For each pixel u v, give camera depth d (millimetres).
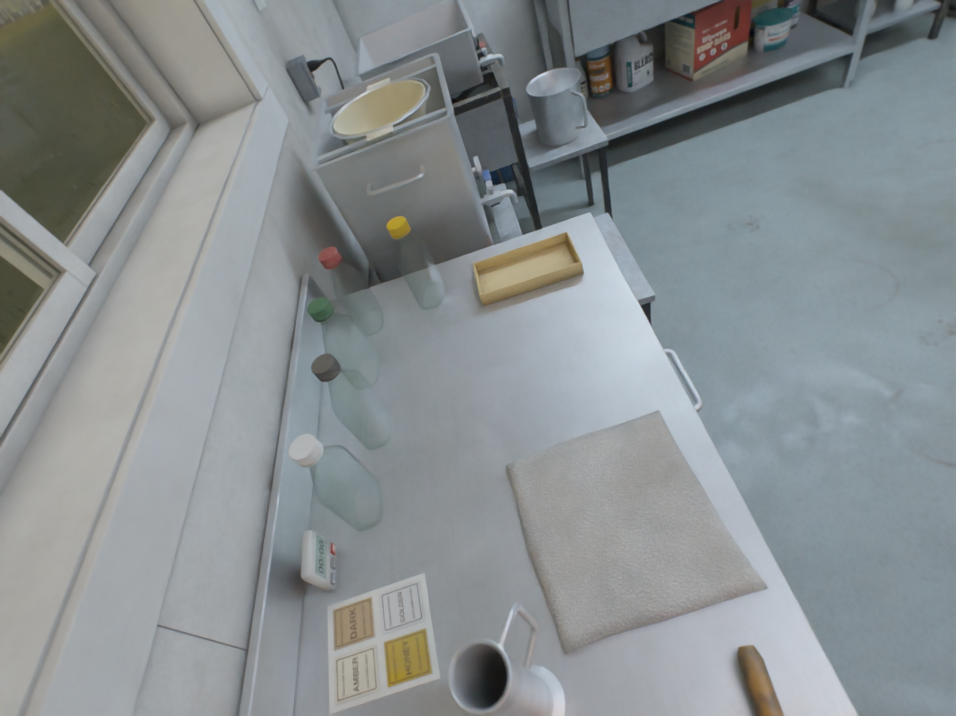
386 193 1080
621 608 592
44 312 663
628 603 593
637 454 703
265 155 1069
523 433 787
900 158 2045
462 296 1032
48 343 655
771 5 2450
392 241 1172
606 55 2528
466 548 701
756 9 2448
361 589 711
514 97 2837
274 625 650
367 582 714
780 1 2490
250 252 884
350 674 643
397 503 779
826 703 493
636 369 796
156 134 1065
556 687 564
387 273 1239
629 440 719
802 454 1460
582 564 636
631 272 1451
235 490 685
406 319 1041
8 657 409
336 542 769
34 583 450
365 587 711
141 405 573
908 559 1235
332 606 708
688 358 1772
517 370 868
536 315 935
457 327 980
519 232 1367
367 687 628
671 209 2275
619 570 618
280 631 658
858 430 1453
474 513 729
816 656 517
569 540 659
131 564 483
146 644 474
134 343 652
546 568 646
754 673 505
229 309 770
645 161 2555
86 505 491
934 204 1856
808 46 2389
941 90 2216
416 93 1153
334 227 1420
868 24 2420
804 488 1403
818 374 1592
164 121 1107
